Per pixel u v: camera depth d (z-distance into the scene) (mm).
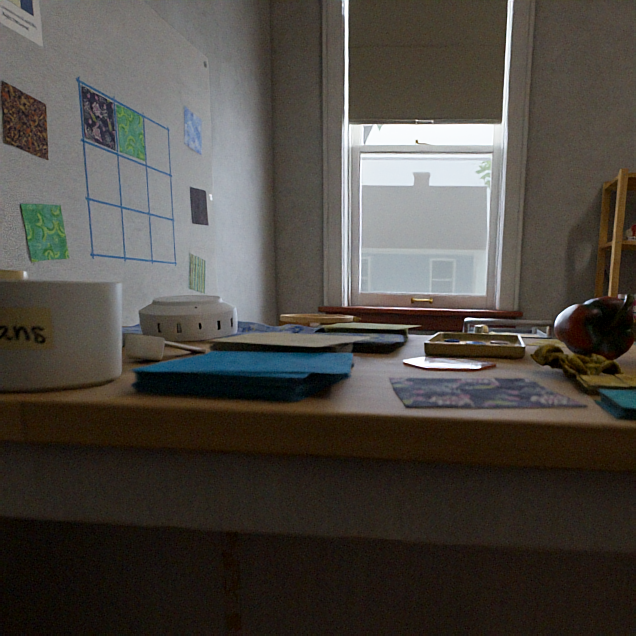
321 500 391
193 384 384
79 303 384
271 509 396
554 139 2702
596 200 2735
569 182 2731
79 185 1396
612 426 329
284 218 2882
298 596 704
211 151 2094
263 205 2725
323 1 2655
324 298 2912
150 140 1696
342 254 2872
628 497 371
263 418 347
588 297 2821
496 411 357
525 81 2649
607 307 598
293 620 711
